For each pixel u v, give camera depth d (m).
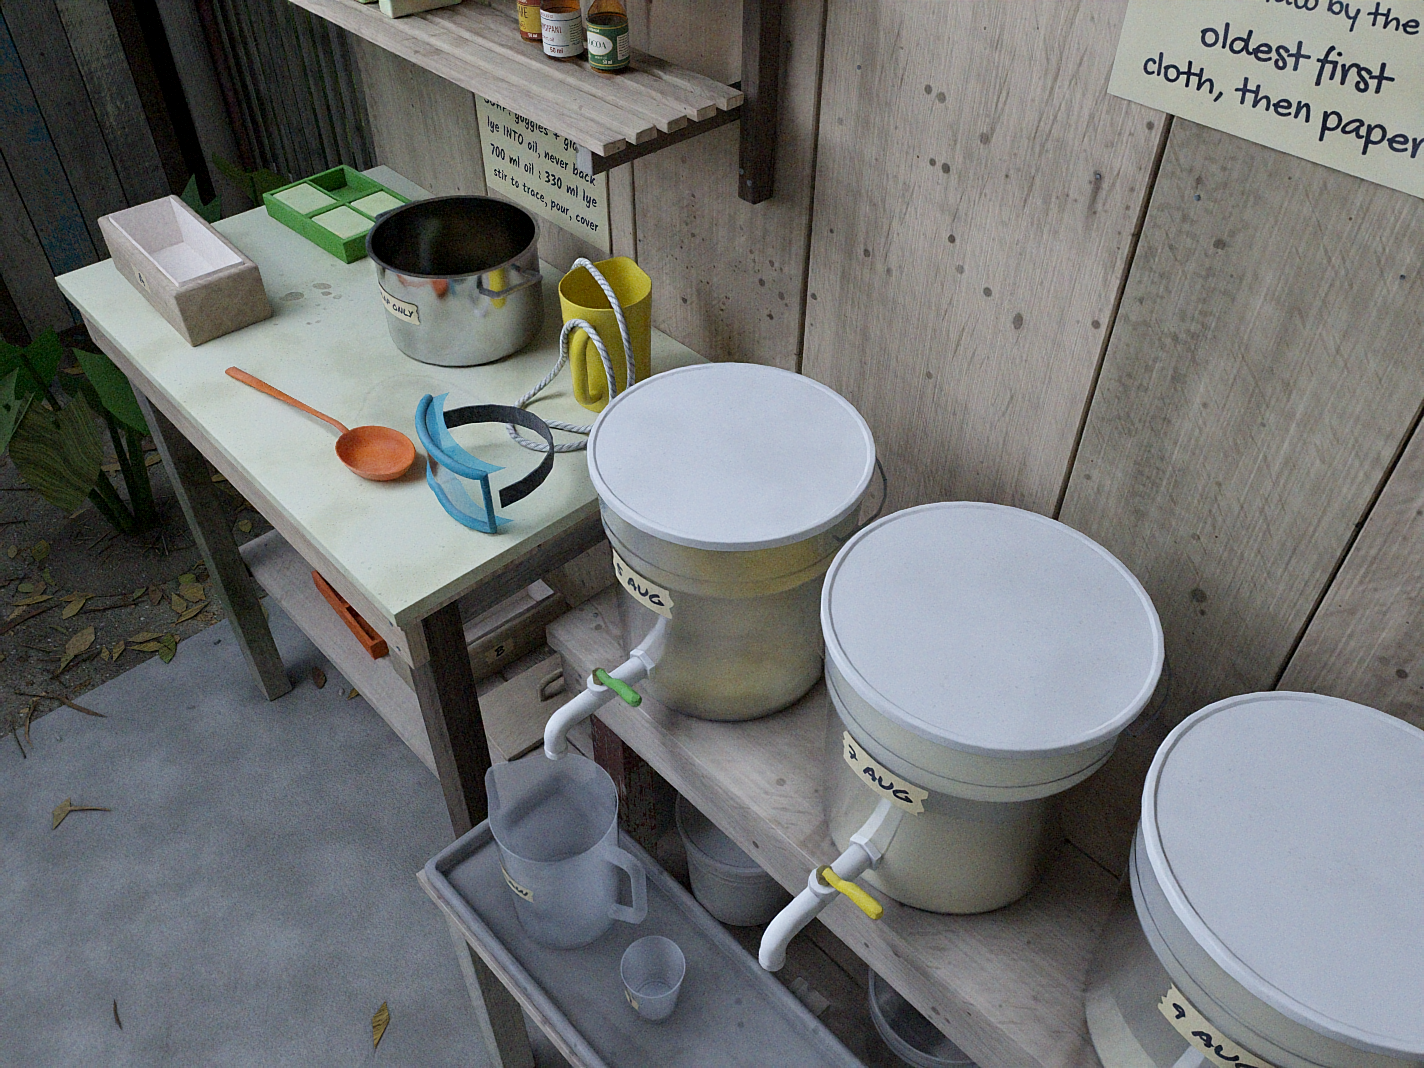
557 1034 1.153
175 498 2.513
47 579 2.348
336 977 1.728
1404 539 0.861
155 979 1.722
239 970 1.734
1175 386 0.945
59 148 2.589
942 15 0.942
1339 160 0.763
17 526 2.473
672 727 1.124
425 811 1.948
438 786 1.986
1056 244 0.966
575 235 1.508
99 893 1.827
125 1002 1.695
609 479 0.991
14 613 2.281
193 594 2.320
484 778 1.378
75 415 2.117
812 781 1.078
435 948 1.765
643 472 0.999
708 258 1.325
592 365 1.278
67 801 1.952
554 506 1.206
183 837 1.905
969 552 0.927
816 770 1.088
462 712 1.280
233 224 1.663
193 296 1.388
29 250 2.654
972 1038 0.967
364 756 2.032
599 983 1.188
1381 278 0.784
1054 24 0.873
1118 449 1.019
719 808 1.130
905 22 0.972
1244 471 0.935
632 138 1.019
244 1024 1.673
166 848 1.889
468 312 1.341
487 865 1.289
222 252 1.474
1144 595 0.890
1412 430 0.830
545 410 1.332
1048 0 0.867
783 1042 1.144
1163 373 0.948
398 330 1.387
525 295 1.382
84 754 2.028
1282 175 0.800
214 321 1.424
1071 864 1.015
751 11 1.052
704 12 1.141
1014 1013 0.915
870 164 1.076
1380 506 0.863
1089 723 0.799
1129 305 0.941
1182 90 0.819
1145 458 1.002
